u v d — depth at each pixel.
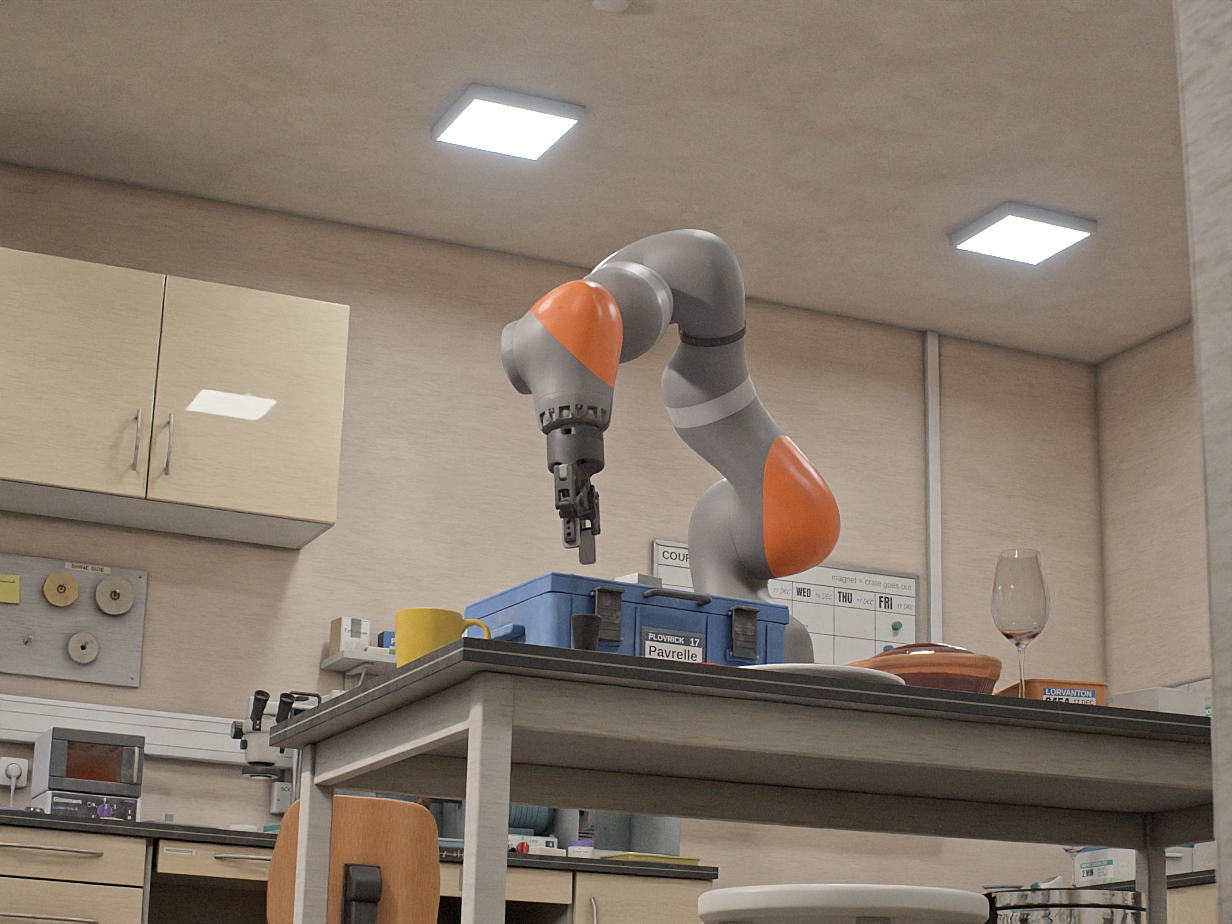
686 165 5.786
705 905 2.287
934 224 6.125
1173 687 6.624
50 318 5.476
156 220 6.004
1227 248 0.680
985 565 6.869
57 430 5.413
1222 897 0.637
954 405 6.971
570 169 5.832
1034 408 7.103
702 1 4.903
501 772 2.516
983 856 6.605
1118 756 2.892
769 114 5.467
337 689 5.891
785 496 3.315
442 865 5.251
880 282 6.577
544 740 3.046
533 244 6.359
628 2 4.839
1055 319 6.841
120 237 5.948
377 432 6.125
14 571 5.585
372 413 6.132
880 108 5.412
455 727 2.618
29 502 5.543
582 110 5.446
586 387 2.874
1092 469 7.142
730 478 3.333
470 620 2.889
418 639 2.853
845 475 6.734
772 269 6.500
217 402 5.608
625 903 5.423
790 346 6.766
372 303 6.215
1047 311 6.774
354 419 6.105
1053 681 3.001
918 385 6.932
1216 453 0.671
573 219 6.168
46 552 5.651
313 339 5.762
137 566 5.744
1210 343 0.682
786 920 2.263
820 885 2.191
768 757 3.149
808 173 5.812
